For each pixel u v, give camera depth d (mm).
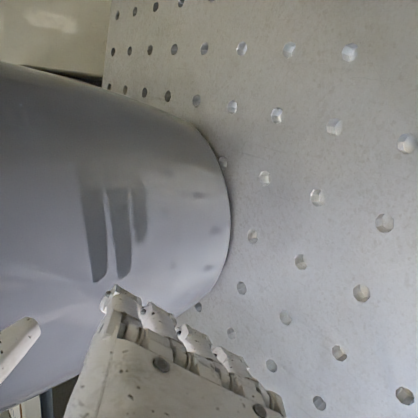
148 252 225
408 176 196
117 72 462
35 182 171
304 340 262
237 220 309
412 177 194
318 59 234
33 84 204
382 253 211
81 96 227
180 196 250
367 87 210
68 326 189
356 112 217
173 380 99
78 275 186
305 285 258
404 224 199
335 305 240
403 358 203
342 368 237
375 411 218
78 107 215
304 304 260
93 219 193
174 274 250
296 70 249
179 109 361
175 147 265
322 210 243
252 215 295
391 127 201
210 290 325
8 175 162
